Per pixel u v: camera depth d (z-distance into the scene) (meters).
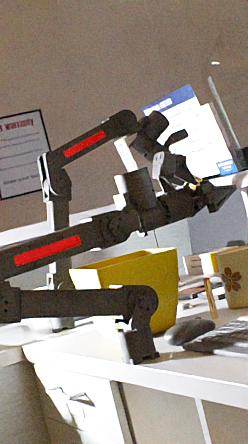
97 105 5.726
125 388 1.552
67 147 2.076
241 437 1.317
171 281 1.688
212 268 2.487
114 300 1.424
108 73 5.763
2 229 5.466
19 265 1.363
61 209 2.063
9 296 1.337
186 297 2.068
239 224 2.613
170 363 1.376
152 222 1.460
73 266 2.699
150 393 1.574
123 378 1.486
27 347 1.946
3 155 5.480
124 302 1.434
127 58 5.816
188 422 1.606
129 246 2.795
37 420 2.011
